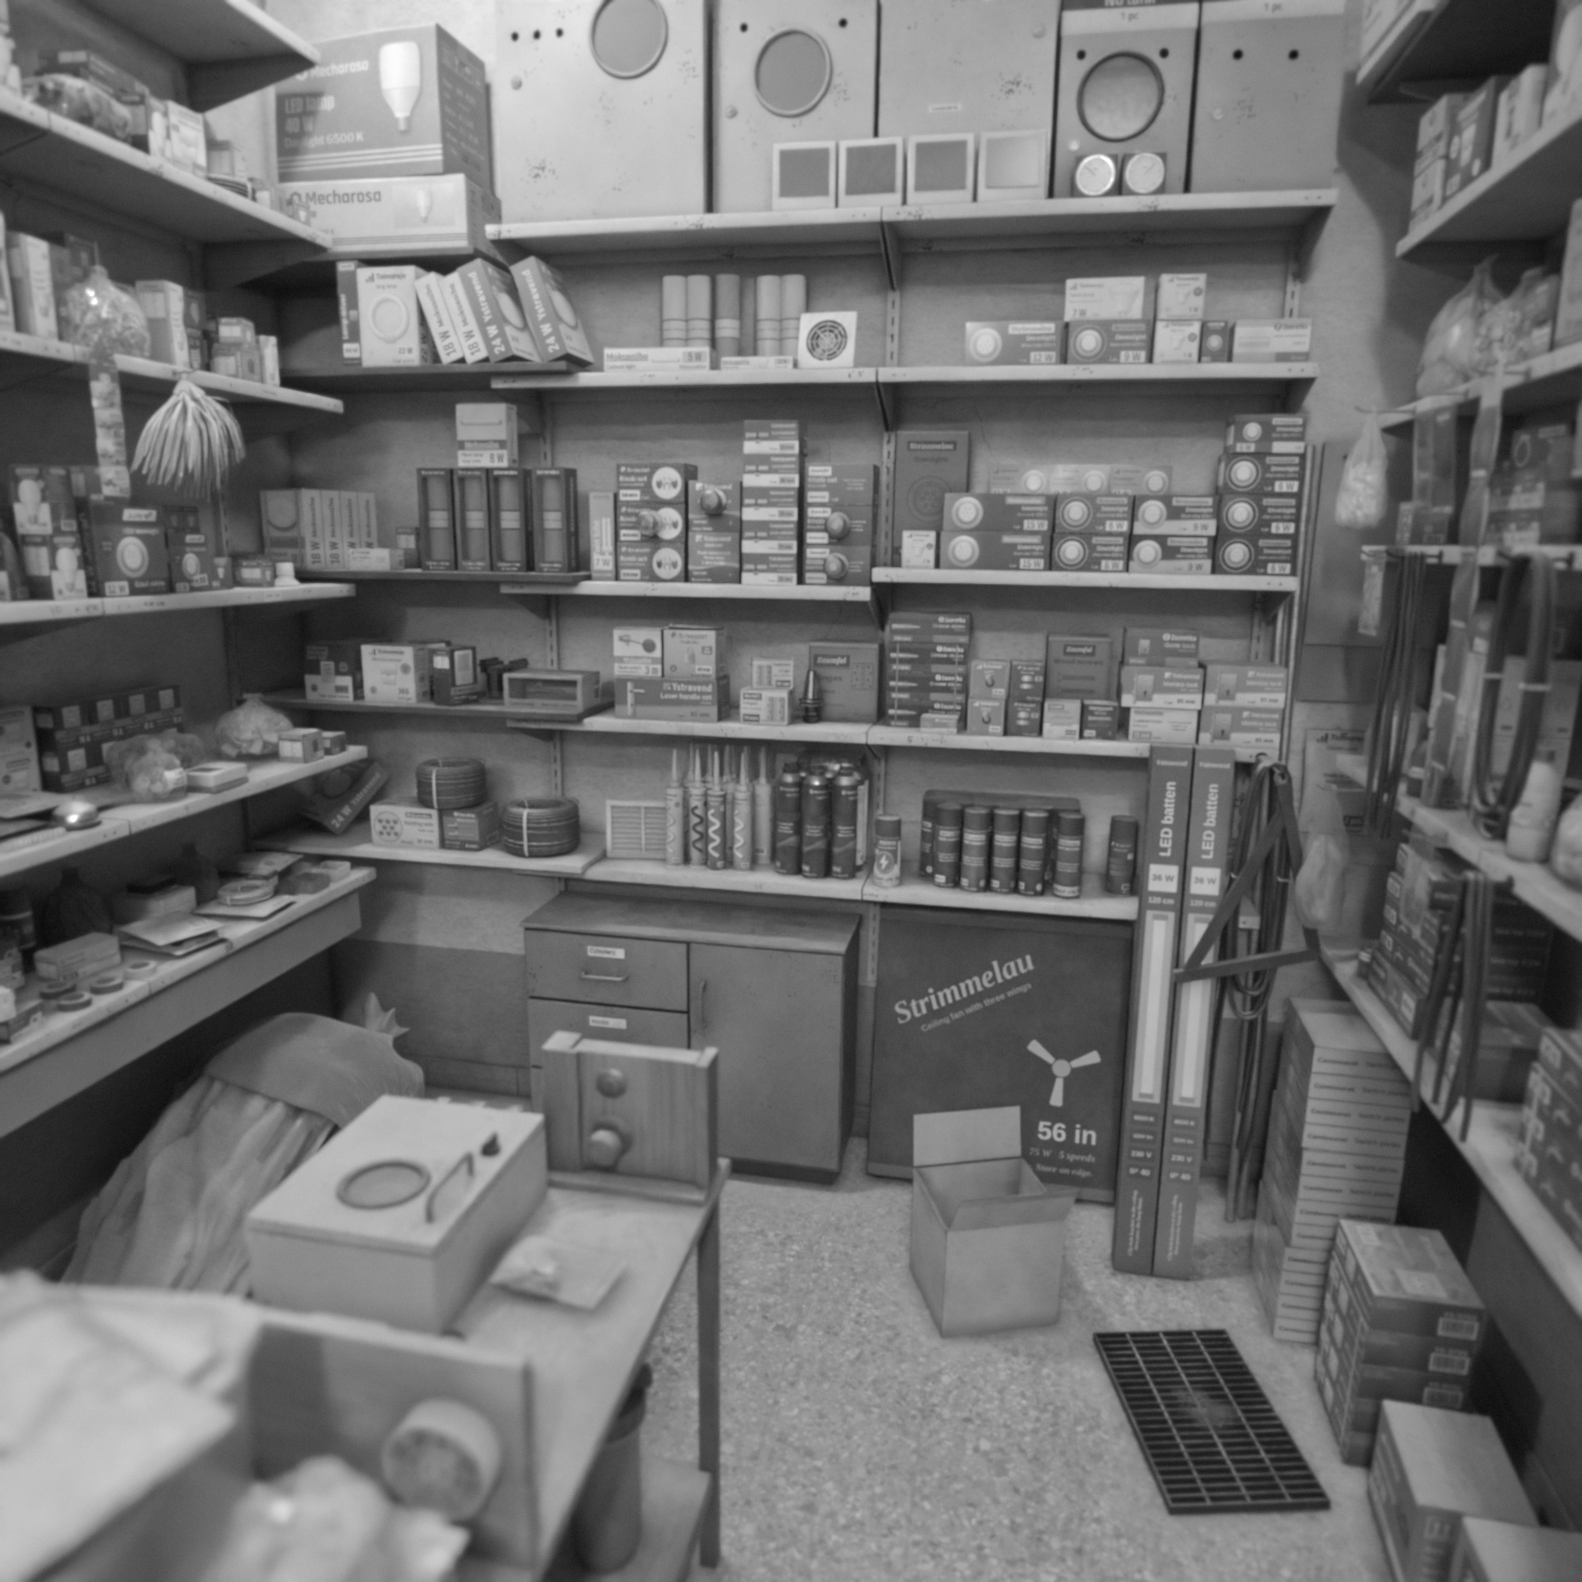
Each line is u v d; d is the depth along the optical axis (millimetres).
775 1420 2204
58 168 2192
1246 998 2802
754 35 2499
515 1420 1004
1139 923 2582
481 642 3183
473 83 2751
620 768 3181
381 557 2851
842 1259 2709
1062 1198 2356
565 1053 1629
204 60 2652
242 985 2564
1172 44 2336
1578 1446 1864
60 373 2326
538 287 2599
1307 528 2653
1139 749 2588
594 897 3209
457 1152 1512
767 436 2647
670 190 2575
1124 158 2339
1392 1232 2208
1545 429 1752
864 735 2712
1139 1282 2634
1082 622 2841
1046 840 2719
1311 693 2754
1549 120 1661
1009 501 2564
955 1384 2306
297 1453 1067
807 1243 2770
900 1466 2096
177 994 2359
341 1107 2674
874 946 3142
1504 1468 1838
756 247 2782
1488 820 1789
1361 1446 2091
